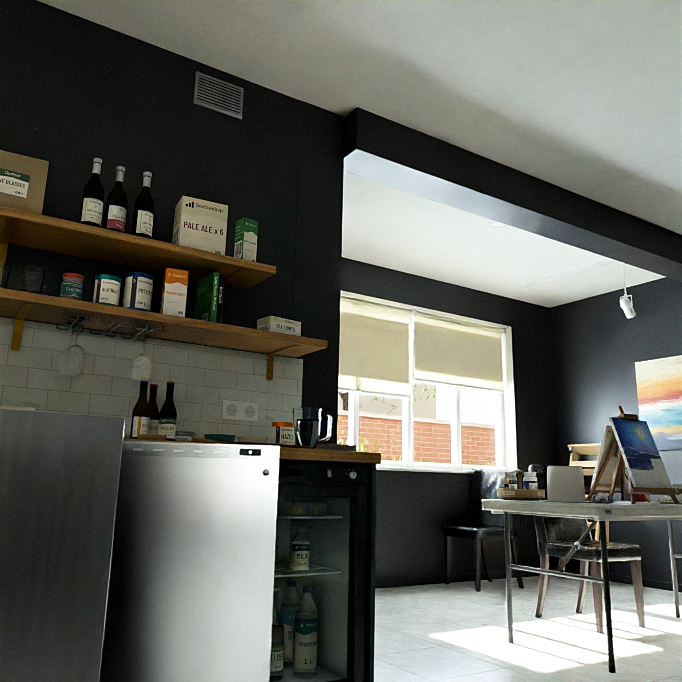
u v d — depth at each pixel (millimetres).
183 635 1355
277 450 1460
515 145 3606
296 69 2992
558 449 6468
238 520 1419
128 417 2495
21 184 2189
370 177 3516
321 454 2224
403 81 3060
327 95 3186
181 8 2623
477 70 2965
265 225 2993
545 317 6749
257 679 1352
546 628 3759
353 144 3250
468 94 3148
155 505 1406
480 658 3063
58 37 2621
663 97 3132
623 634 3654
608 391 6077
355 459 2296
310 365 2984
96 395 2445
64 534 966
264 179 3035
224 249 2585
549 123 3380
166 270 2420
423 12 2610
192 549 1395
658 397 5605
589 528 3426
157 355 2600
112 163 2649
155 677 1331
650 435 3557
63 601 949
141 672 1330
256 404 2795
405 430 5700
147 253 2442
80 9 2644
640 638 3566
